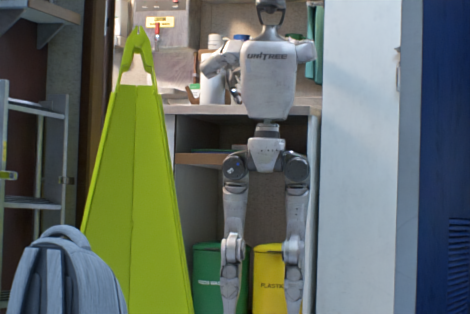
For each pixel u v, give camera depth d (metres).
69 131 3.617
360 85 4.881
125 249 3.211
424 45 2.226
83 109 3.592
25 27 3.495
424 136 2.236
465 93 2.771
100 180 3.204
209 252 5.066
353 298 4.837
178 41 5.508
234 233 4.700
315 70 5.008
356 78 4.888
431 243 2.334
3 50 3.376
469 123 2.844
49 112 3.419
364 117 4.868
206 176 5.426
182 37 5.504
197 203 5.320
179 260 3.205
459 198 2.698
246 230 5.530
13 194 3.443
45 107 3.530
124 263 3.209
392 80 4.842
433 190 2.346
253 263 5.510
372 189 4.841
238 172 4.662
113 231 3.206
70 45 3.633
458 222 2.676
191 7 5.526
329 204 4.890
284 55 4.629
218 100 5.070
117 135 3.218
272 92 4.630
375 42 4.873
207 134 5.431
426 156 2.261
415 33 2.210
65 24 3.576
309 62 5.025
